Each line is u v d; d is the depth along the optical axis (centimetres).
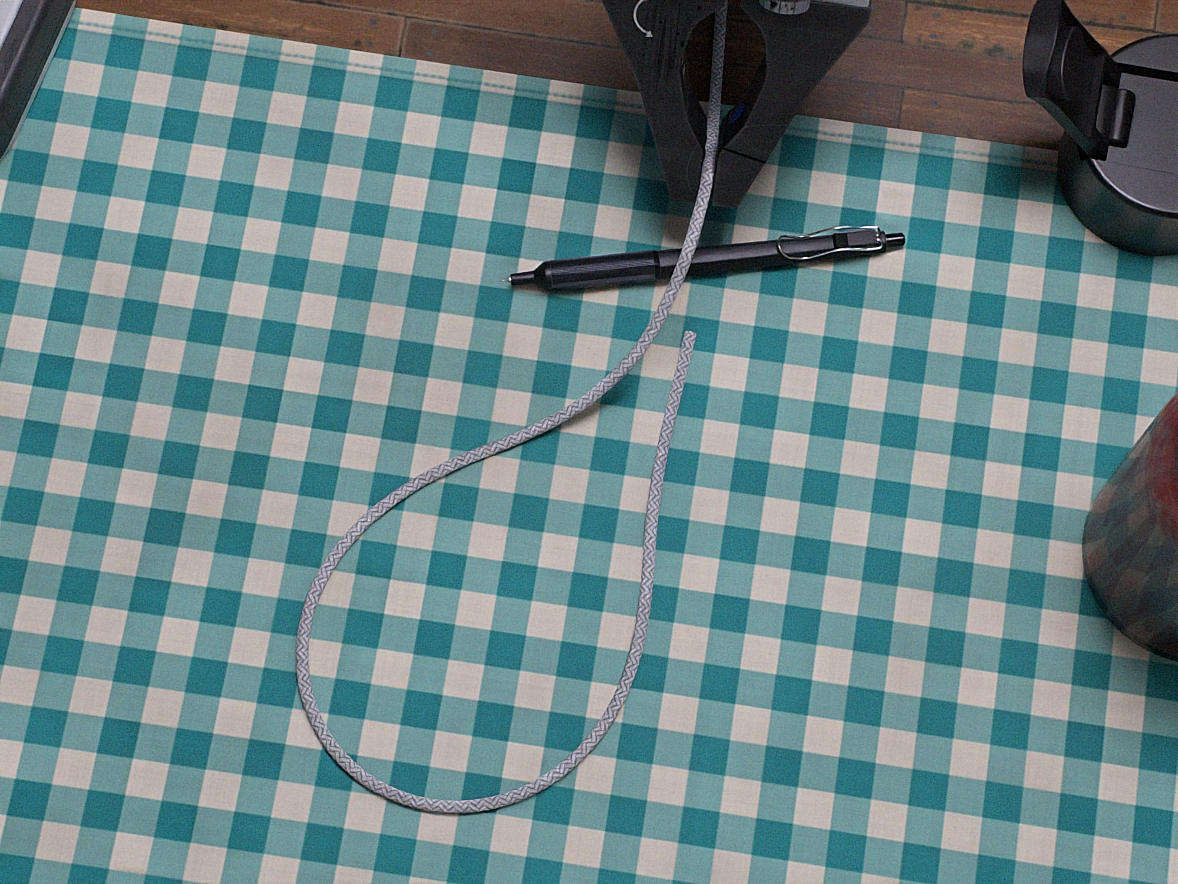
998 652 83.5
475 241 87.5
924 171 88.2
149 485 85.1
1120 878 81.5
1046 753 82.6
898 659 83.4
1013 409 85.8
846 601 84.0
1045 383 86.1
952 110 88.9
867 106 89.0
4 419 85.8
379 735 82.8
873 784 82.3
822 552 84.4
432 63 89.4
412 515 84.8
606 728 82.4
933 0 90.1
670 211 87.8
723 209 87.8
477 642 83.6
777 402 85.9
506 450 85.4
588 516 84.8
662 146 82.8
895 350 86.4
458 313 86.8
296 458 85.4
